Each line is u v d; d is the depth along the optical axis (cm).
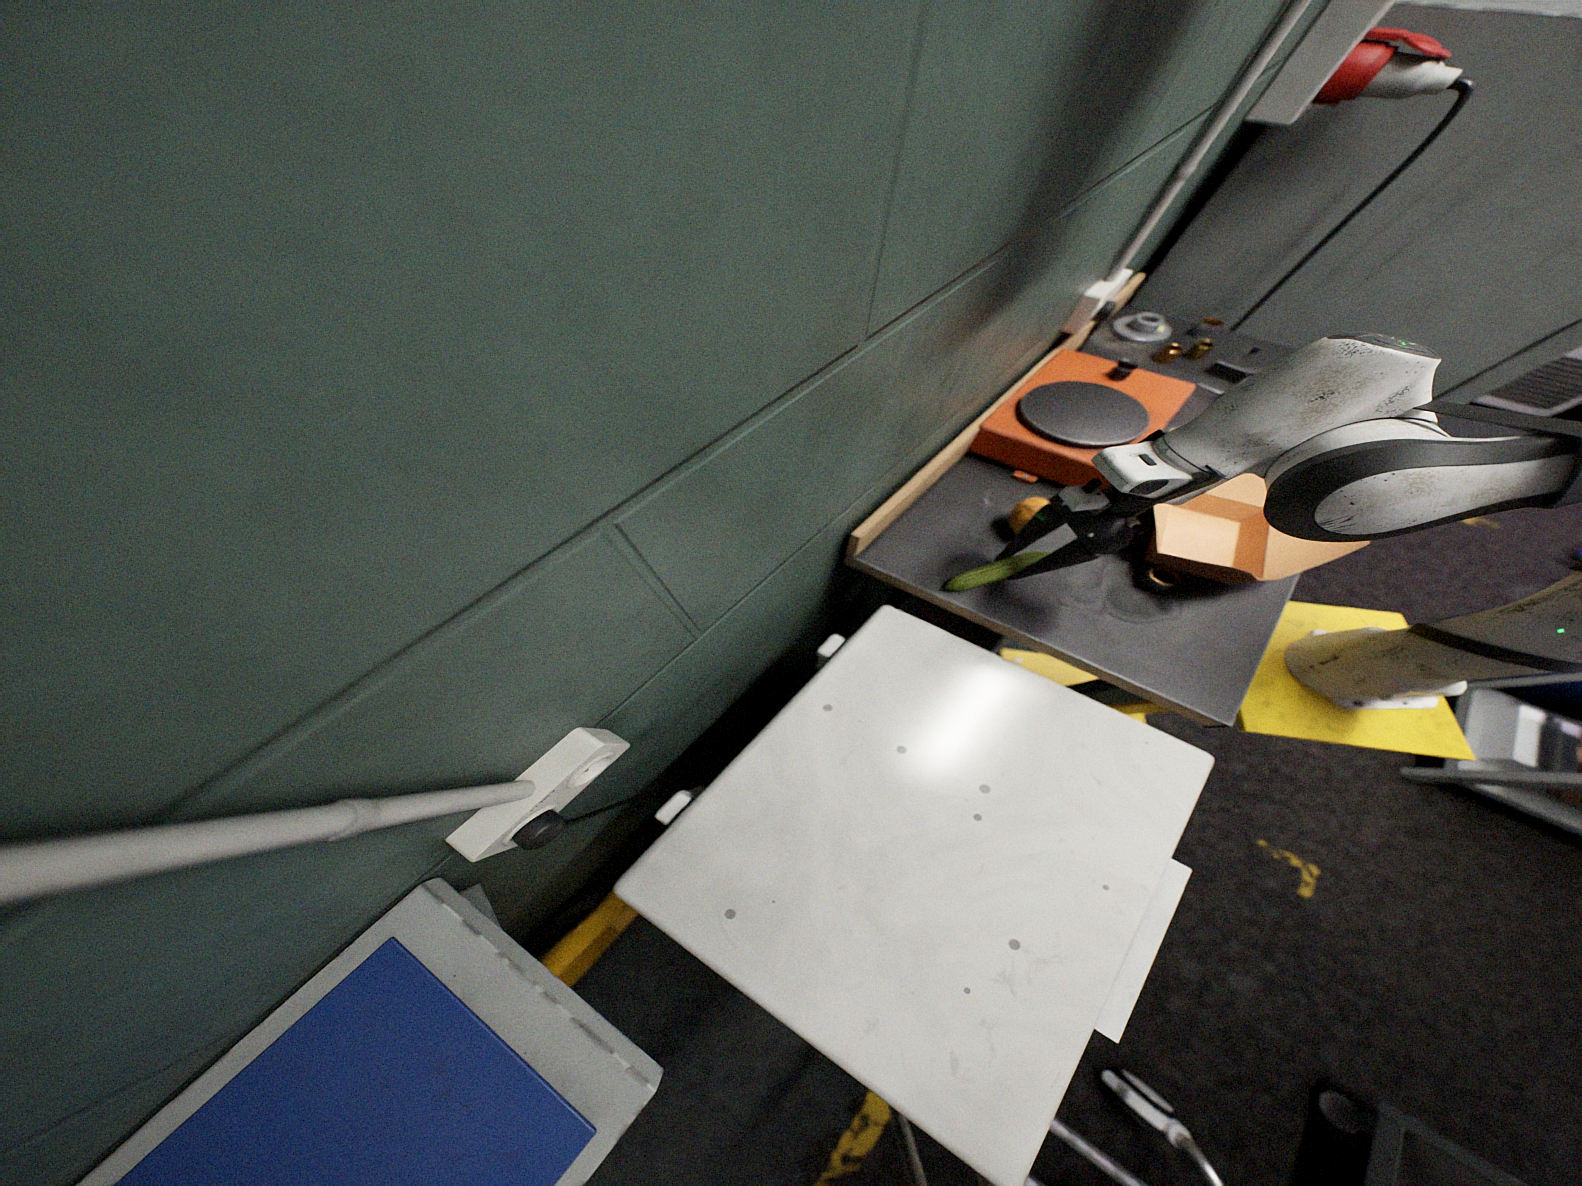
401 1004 31.0
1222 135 68.0
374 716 19.5
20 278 7.2
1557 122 63.9
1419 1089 96.7
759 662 80.5
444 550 16.5
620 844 108.5
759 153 15.1
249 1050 30.2
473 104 9.6
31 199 6.9
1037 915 45.6
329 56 7.9
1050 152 30.5
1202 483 39.5
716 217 15.5
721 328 19.1
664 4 10.7
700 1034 101.5
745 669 75.2
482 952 32.8
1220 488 66.8
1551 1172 90.7
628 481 21.4
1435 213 75.3
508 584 20.1
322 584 14.0
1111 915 45.5
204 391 9.5
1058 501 53.3
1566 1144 92.6
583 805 56.7
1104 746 53.9
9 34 6.0
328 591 14.3
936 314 34.7
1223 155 80.2
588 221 12.7
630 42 10.7
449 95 9.2
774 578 51.0
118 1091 24.3
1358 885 115.3
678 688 52.5
